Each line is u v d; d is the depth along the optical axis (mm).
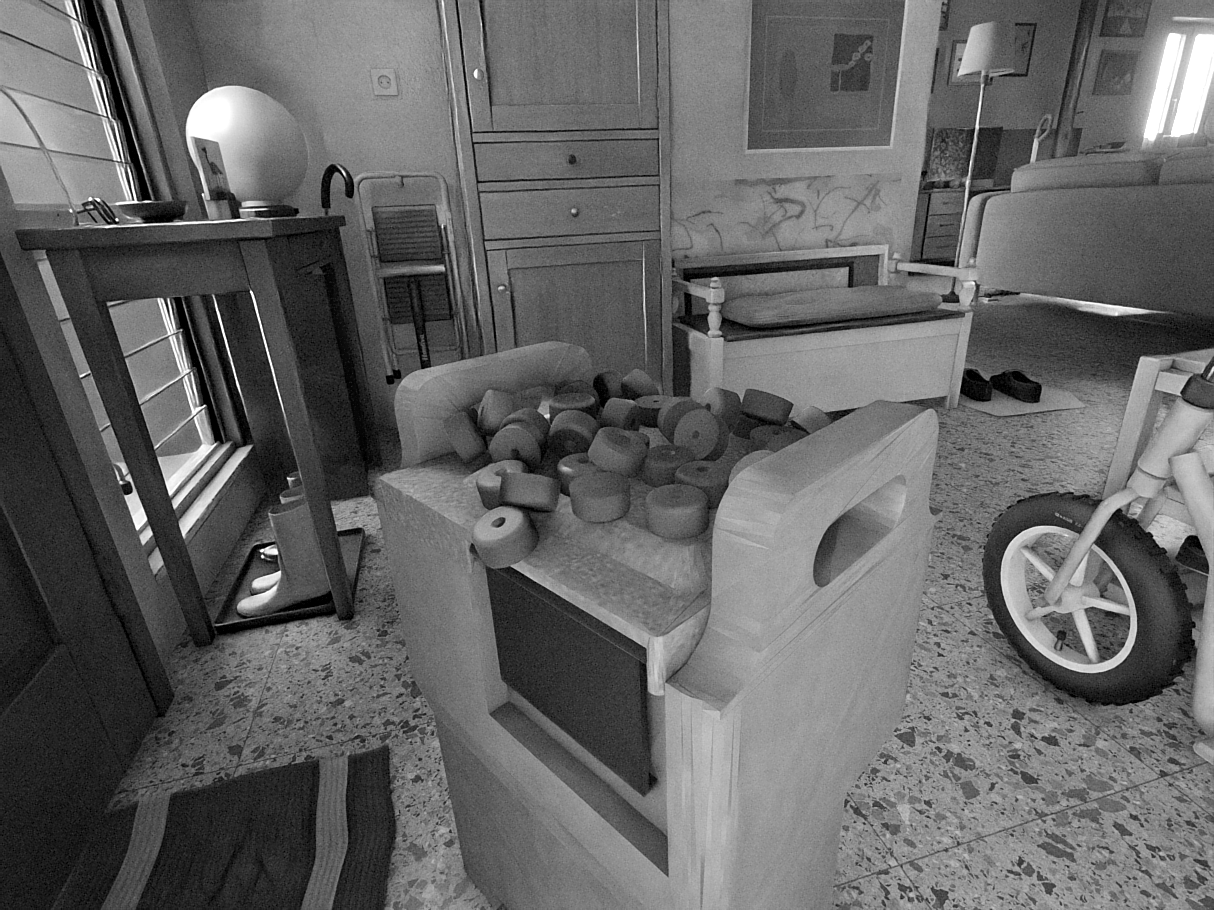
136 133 1463
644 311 1989
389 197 2039
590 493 399
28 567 759
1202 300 2790
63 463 843
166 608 1160
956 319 2108
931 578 1269
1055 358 2815
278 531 1188
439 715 633
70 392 965
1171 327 3294
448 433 500
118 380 976
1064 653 966
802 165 2363
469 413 547
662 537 383
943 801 806
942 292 4739
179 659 1136
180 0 1697
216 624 1193
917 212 5363
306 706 1013
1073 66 5475
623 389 617
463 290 2200
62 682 786
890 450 377
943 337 2126
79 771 794
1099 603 894
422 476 523
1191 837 748
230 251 960
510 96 1686
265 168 1478
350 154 1969
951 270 2136
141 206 1091
